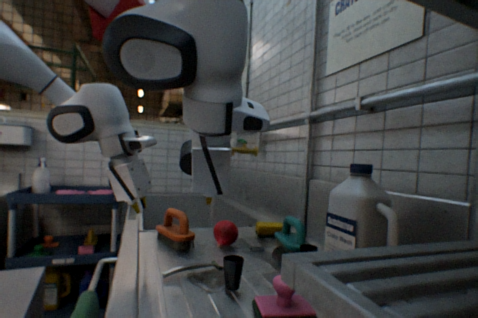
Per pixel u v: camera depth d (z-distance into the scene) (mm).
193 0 315
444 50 574
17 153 1606
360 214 533
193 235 777
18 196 1272
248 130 415
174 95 3121
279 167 1226
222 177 448
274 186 1216
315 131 985
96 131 661
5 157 1588
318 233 909
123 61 327
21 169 1616
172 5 321
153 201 1774
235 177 1709
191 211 1857
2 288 769
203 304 496
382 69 720
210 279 591
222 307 490
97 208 1760
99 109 645
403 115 657
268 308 451
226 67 352
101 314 1415
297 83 1112
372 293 242
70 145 1694
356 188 555
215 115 385
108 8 400
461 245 406
